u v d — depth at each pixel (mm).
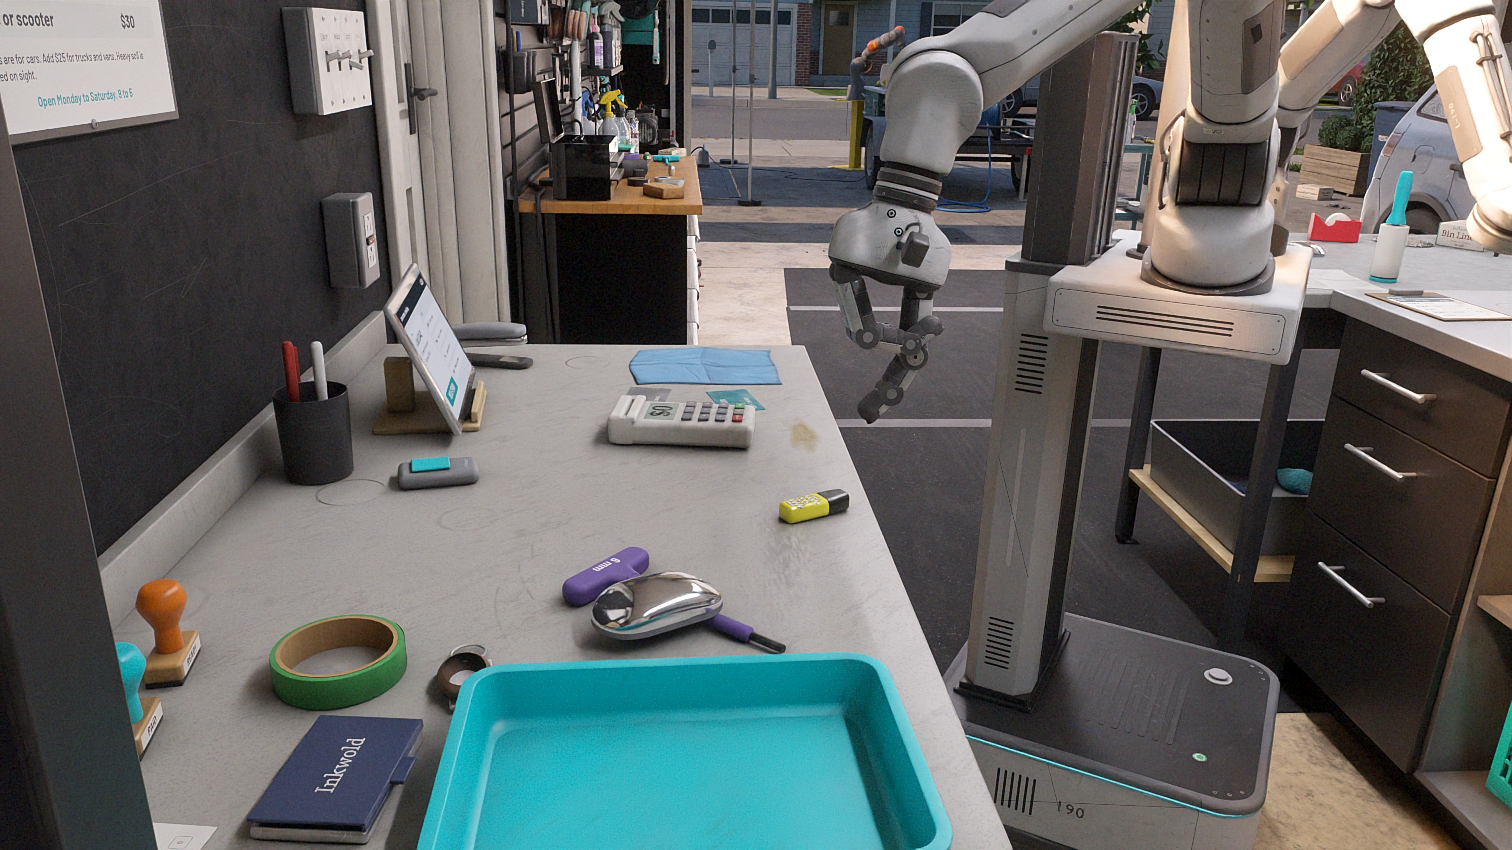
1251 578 2440
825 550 975
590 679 715
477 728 681
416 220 2426
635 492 1090
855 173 11676
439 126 2449
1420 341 1868
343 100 1315
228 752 683
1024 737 1772
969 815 644
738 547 977
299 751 661
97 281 824
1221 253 1388
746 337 5122
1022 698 1845
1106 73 1522
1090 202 1584
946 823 578
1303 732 2244
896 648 820
